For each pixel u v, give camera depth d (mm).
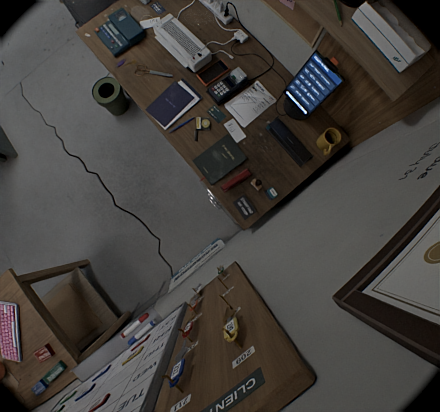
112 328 1461
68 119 1889
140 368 485
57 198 1841
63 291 1583
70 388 913
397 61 528
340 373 164
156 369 402
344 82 934
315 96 963
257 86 1147
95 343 1234
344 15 561
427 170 331
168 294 1502
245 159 1119
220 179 1113
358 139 1100
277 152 1125
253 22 1104
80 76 1918
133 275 1804
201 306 569
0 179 1849
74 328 1565
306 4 562
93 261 1809
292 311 297
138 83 1145
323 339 212
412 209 282
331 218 499
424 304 149
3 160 1830
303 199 950
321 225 508
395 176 418
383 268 218
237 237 1481
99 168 1861
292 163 1122
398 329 141
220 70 1140
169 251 1819
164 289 1799
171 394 279
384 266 218
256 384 193
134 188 1852
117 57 1155
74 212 1835
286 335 261
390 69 551
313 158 1124
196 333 423
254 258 691
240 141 1127
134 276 1804
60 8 1975
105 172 1859
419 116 642
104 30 1131
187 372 306
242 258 815
